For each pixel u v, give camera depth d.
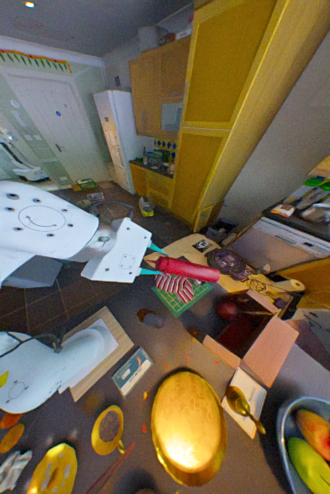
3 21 1.278
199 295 0.544
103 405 0.331
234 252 1.582
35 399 0.187
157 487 0.259
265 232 1.181
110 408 0.311
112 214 2.400
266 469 0.275
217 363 0.393
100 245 0.137
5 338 0.232
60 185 3.106
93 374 0.364
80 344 0.310
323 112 0.908
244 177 1.534
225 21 0.683
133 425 0.311
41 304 1.225
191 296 0.536
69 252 0.121
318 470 0.252
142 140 2.199
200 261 1.632
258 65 0.683
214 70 0.822
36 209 0.094
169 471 0.264
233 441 0.298
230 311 0.440
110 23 1.262
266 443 0.297
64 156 2.788
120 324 0.463
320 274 1.055
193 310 0.502
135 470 0.271
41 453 0.282
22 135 2.207
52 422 0.311
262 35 0.626
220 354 0.291
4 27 1.365
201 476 0.264
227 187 1.666
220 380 0.368
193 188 1.542
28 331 1.070
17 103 1.932
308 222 0.970
